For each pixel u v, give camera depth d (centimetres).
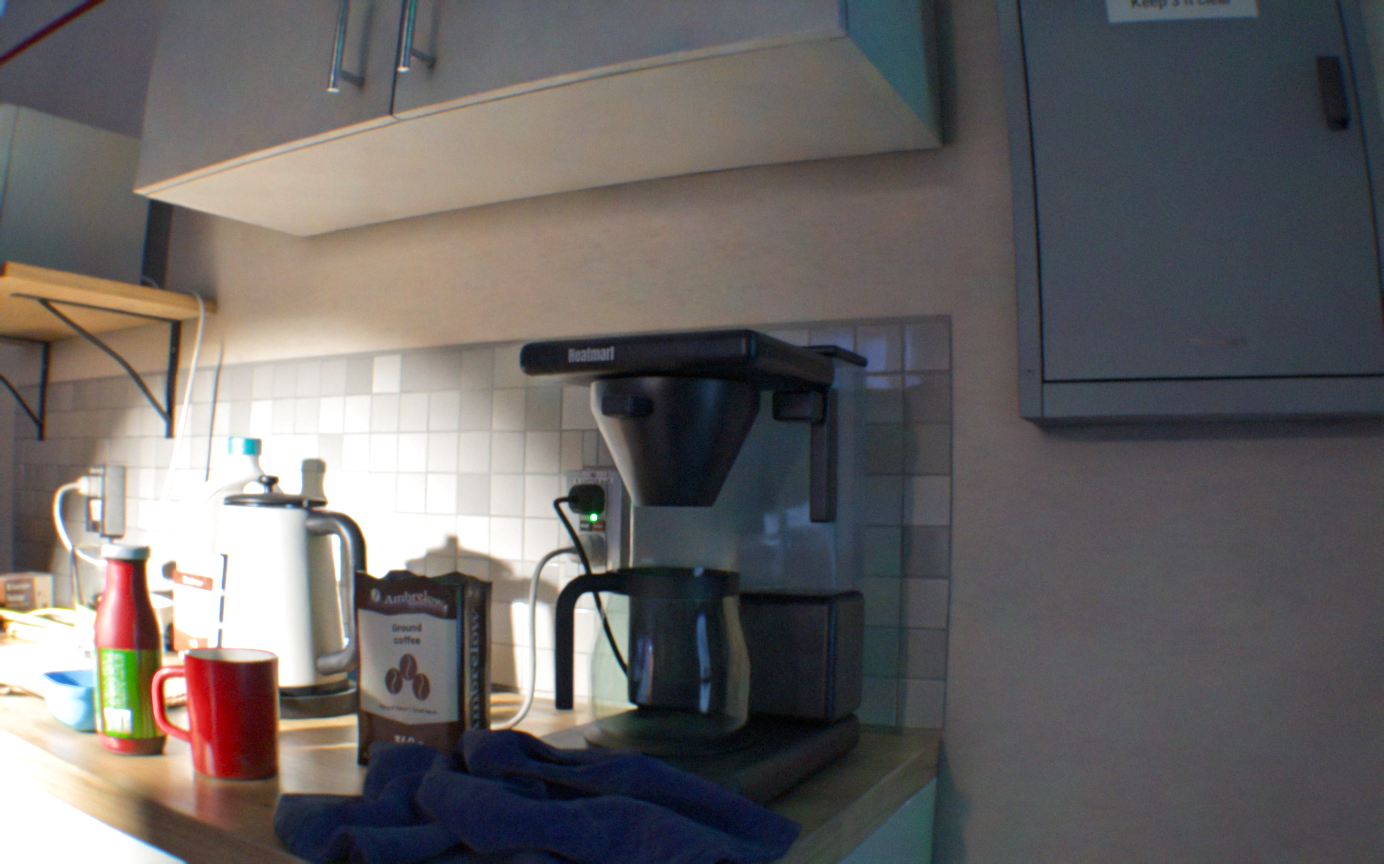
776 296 116.2
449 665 85.6
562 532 126.1
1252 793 89.5
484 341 133.4
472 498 132.3
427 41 99.2
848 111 98.7
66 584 176.3
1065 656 99.7
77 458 175.8
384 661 86.9
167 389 162.7
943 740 104.7
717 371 79.9
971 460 105.5
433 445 135.7
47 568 180.0
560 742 82.9
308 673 104.9
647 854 63.1
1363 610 85.9
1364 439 87.1
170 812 67.6
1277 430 91.4
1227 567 92.9
